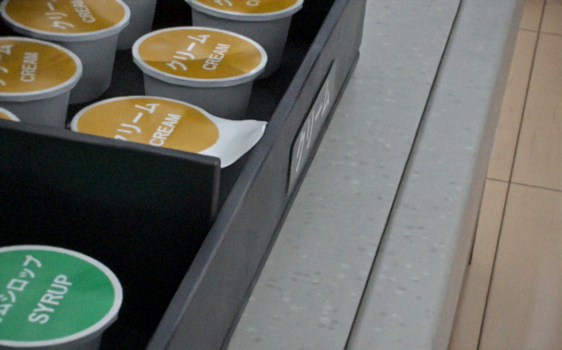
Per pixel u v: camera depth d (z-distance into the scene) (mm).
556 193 2153
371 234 397
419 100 474
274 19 447
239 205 328
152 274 331
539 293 1910
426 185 424
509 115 2372
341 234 396
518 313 1864
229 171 409
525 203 2119
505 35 530
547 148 2279
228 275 328
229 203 328
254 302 363
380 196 416
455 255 397
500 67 509
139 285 334
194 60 412
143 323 338
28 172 327
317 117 417
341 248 389
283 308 362
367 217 405
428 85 485
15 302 300
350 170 428
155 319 337
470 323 1835
